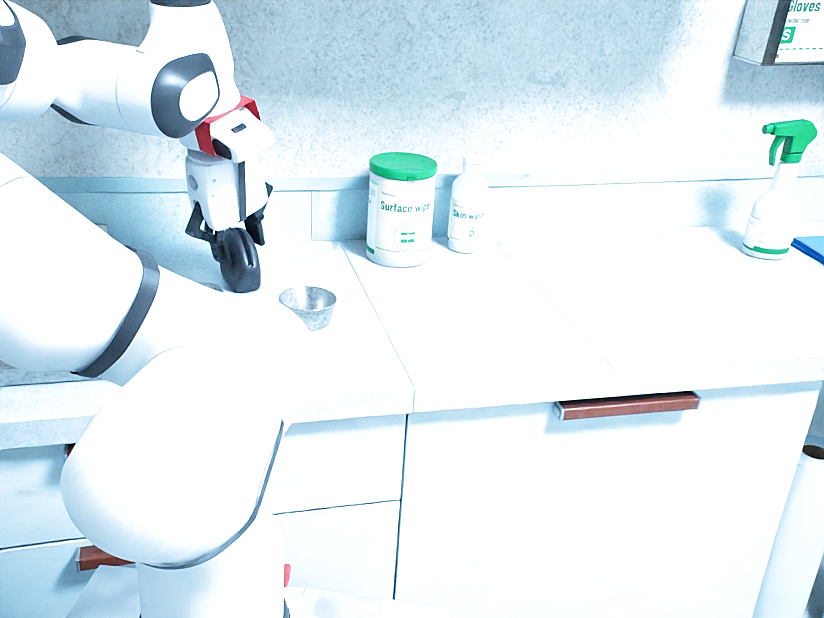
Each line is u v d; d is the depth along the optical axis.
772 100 1.605
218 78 1.098
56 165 1.354
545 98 1.496
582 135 1.543
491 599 1.319
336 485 1.153
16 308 0.581
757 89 1.588
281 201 1.462
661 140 1.586
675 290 1.403
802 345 1.256
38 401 1.013
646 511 1.314
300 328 0.711
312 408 1.065
